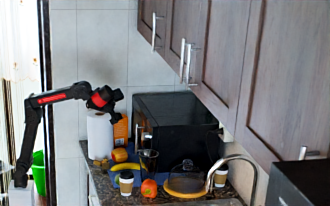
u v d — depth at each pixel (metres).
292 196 1.223
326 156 1.341
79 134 3.239
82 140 3.241
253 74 1.697
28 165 2.732
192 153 2.892
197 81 2.165
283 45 1.514
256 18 1.636
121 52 3.068
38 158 4.563
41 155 4.573
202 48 2.083
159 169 2.894
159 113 2.919
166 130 2.798
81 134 3.242
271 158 1.619
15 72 4.177
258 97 1.686
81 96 2.526
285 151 1.553
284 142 1.554
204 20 2.039
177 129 2.809
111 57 3.068
